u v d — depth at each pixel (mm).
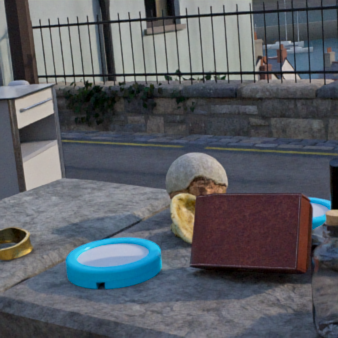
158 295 682
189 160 893
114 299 682
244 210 699
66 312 665
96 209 985
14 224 946
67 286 724
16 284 772
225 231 703
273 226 680
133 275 710
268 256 675
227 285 691
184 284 702
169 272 737
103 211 974
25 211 1007
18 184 3113
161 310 649
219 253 700
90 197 1052
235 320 616
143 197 1031
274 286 679
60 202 1039
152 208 988
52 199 1058
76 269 718
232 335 590
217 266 698
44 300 694
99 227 910
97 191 1082
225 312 633
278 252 671
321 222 801
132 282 711
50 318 668
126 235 868
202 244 712
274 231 679
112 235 907
